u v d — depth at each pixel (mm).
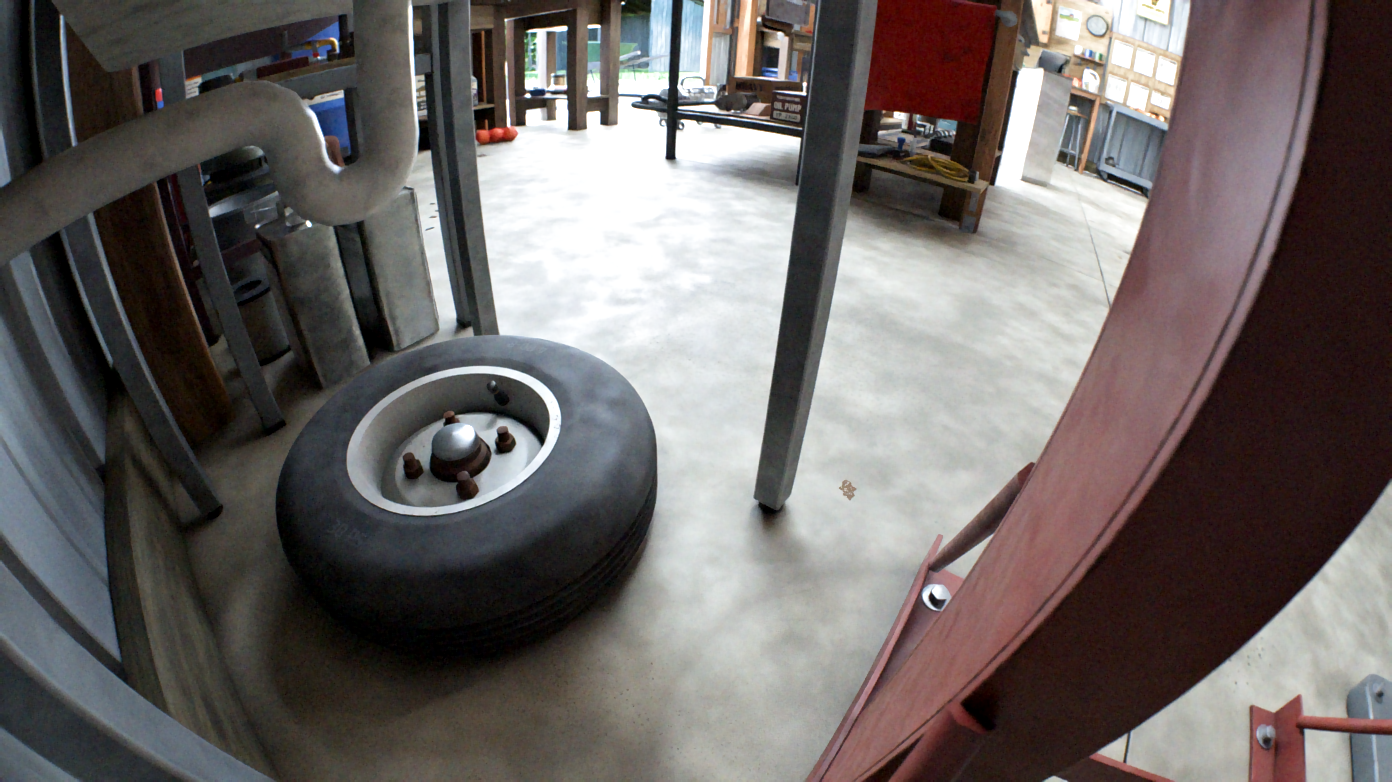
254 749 239
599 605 445
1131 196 3755
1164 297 83
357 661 357
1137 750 302
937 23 1210
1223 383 50
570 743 336
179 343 476
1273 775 218
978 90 1252
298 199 259
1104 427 101
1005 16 1095
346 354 682
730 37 4805
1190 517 60
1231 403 50
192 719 181
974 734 100
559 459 445
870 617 448
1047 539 112
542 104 3114
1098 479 92
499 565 352
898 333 906
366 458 448
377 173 298
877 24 1302
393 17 248
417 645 342
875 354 839
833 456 631
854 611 454
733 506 557
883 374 791
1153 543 66
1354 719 149
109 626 178
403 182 322
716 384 740
